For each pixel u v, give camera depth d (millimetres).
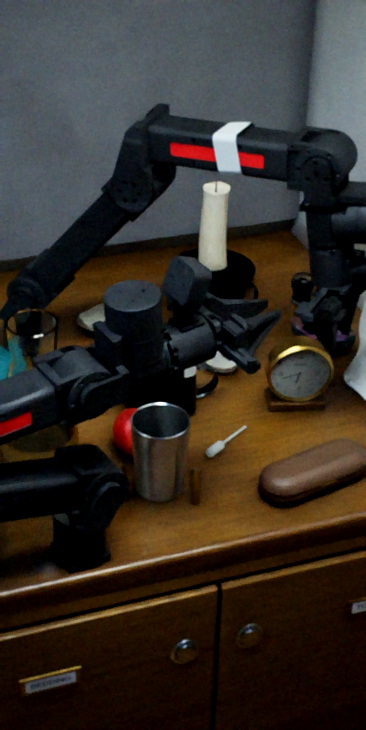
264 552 1515
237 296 2014
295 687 1660
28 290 1787
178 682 1576
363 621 1635
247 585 1524
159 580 1481
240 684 1618
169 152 1591
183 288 1380
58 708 1527
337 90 1954
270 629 1581
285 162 1534
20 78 1874
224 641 1564
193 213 2101
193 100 1990
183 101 1985
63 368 1362
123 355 1382
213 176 2076
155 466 1562
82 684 1519
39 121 1921
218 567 1502
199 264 1389
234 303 1477
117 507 1453
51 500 1409
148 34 1906
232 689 1618
